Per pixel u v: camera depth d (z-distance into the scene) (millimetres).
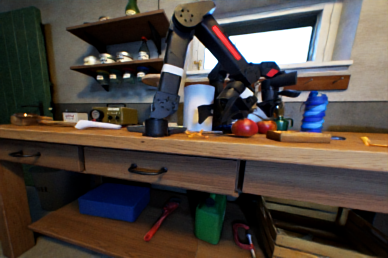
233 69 390
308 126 516
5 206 592
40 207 1002
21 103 1146
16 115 554
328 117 743
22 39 1038
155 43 919
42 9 1110
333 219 664
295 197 286
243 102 304
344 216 628
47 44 1151
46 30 1132
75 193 1034
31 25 1000
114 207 710
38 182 909
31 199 1096
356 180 254
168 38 323
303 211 698
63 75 1159
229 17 900
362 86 688
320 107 491
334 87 703
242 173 325
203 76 875
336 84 700
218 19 918
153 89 973
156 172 325
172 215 766
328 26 783
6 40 1076
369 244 526
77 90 1146
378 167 213
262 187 299
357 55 675
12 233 620
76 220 710
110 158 392
